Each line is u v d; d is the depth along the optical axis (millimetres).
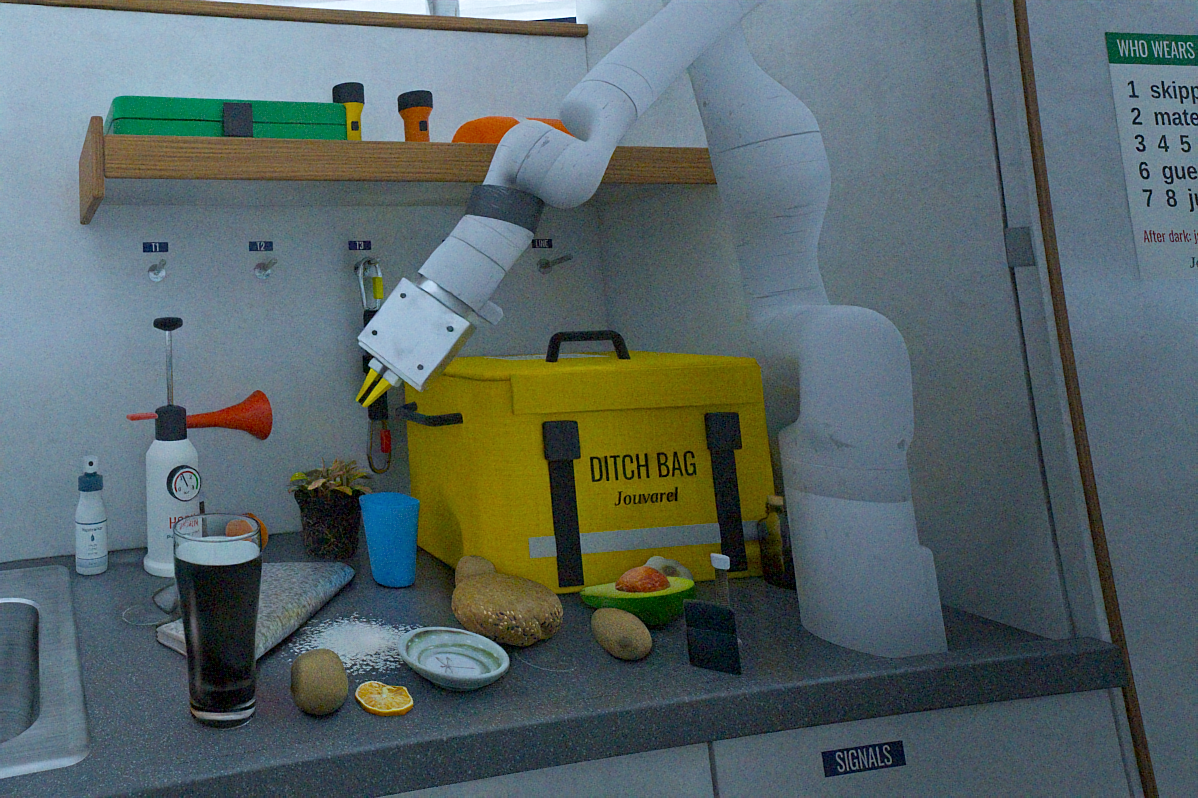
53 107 1069
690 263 1090
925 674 644
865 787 635
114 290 1063
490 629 699
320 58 1170
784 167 747
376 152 909
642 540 857
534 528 836
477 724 559
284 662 692
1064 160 754
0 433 1011
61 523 1017
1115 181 765
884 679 635
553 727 566
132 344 1062
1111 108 773
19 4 1072
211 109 937
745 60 804
